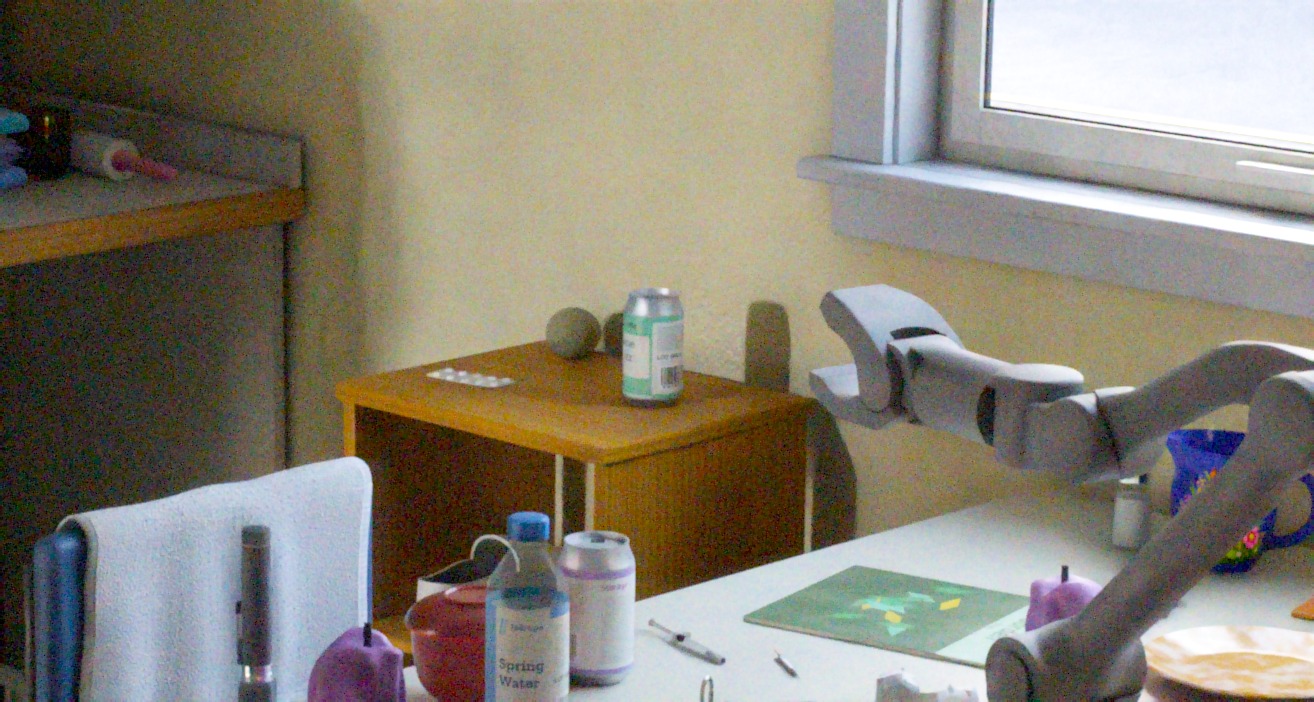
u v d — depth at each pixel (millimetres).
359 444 4035
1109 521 3624
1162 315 3662
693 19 4046
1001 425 2725
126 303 4790
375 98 4433
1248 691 3071
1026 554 3501
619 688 3075
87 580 3217
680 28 4062
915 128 3881
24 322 4952
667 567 3853
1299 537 3440
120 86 4774
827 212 3951
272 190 4515
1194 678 3103
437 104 4357
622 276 4184
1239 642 3190
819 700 3051
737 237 4050
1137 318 3684
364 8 4422
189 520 3287
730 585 3383
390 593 4107
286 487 3371
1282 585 3411
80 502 4926
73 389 4899
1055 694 2701
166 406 4765
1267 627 3206
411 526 4114
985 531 3580
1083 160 3779
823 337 3983
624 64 4131
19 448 5004
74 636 3225
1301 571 3459
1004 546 3528
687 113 4074
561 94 4209
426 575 4144
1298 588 3402
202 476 4735
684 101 4075
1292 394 2460
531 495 4249
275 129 4572
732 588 3373
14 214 4330
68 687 3230
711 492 3885
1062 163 3798
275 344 4597
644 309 3896
